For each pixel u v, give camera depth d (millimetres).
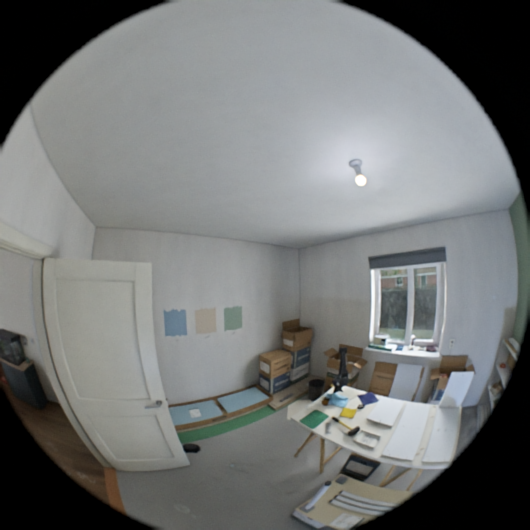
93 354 713
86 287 758
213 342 2405
